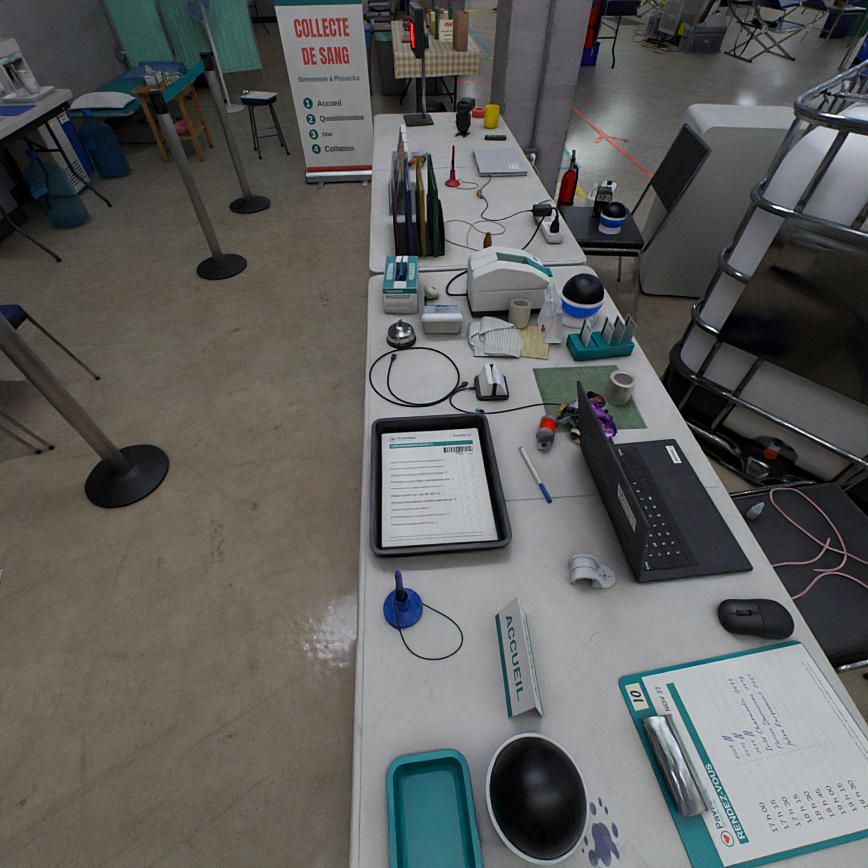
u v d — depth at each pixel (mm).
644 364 1185
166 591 1550
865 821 585
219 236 3271
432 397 1111
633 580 803
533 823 497
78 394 2197
